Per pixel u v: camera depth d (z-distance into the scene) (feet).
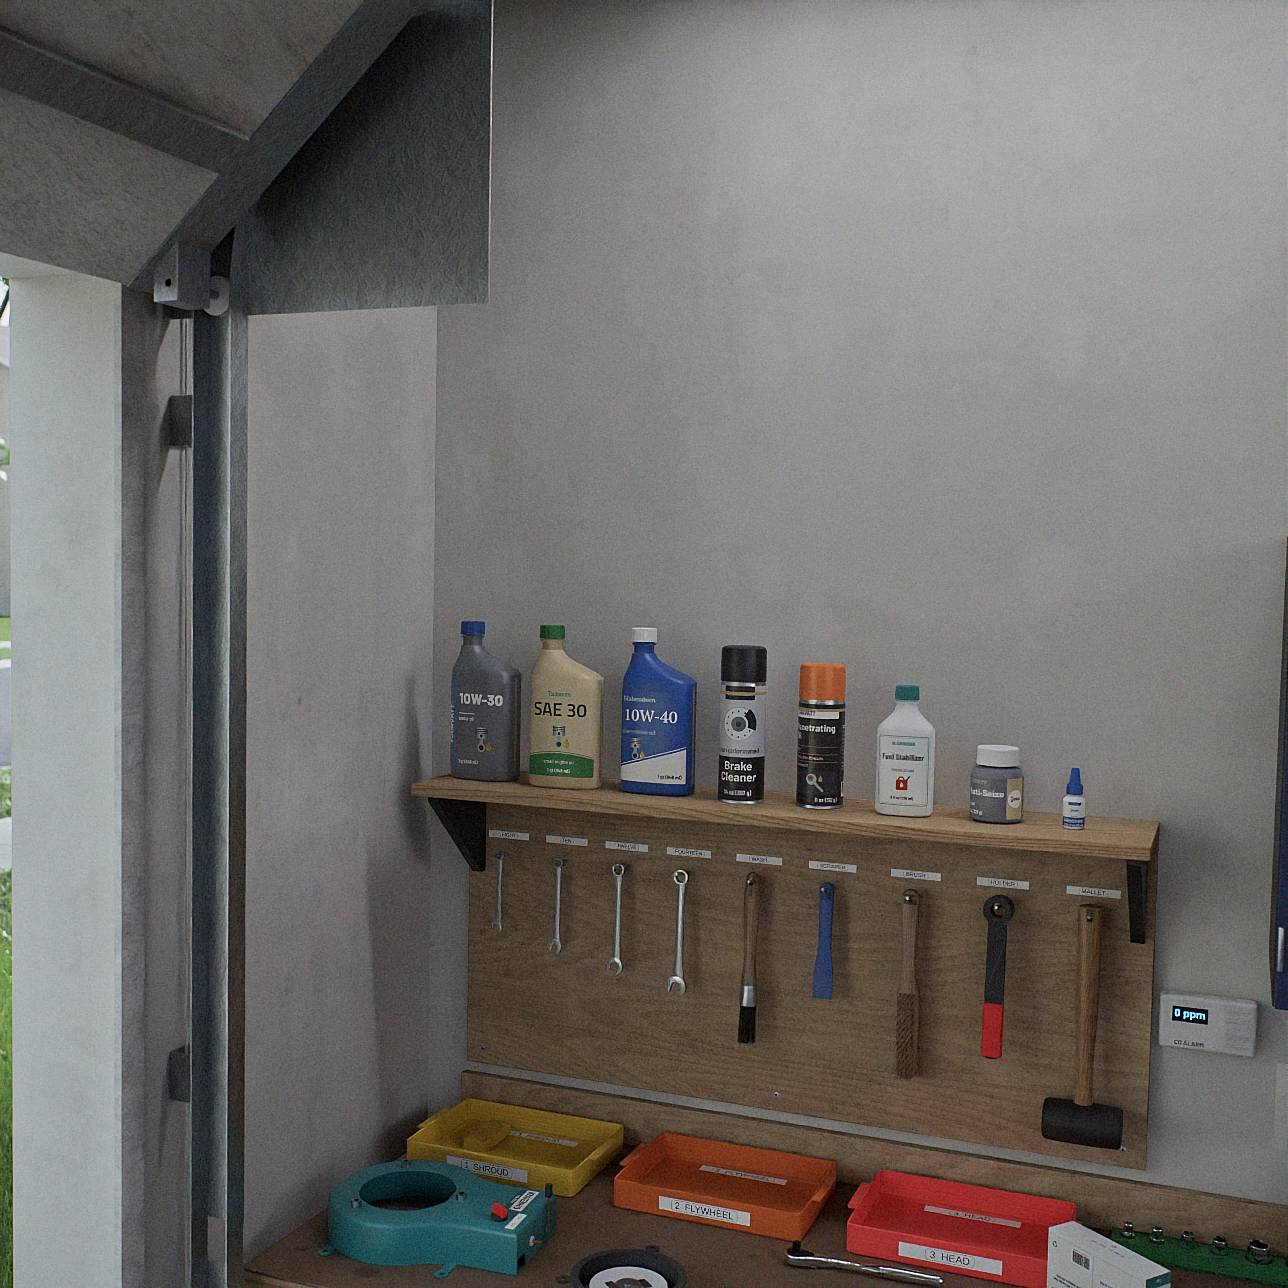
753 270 7.100
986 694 6.778
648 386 7.328
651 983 7.401
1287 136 6.209
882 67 6.827
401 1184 6.827
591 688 7.041
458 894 7.858
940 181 6.752
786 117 7.007
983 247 6.694
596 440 7.445
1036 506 6.658
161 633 5.874
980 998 6.791
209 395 5.779
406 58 5.403
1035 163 6.593
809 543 7.057
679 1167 7.191
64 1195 5.884
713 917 7.261
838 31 6.896
